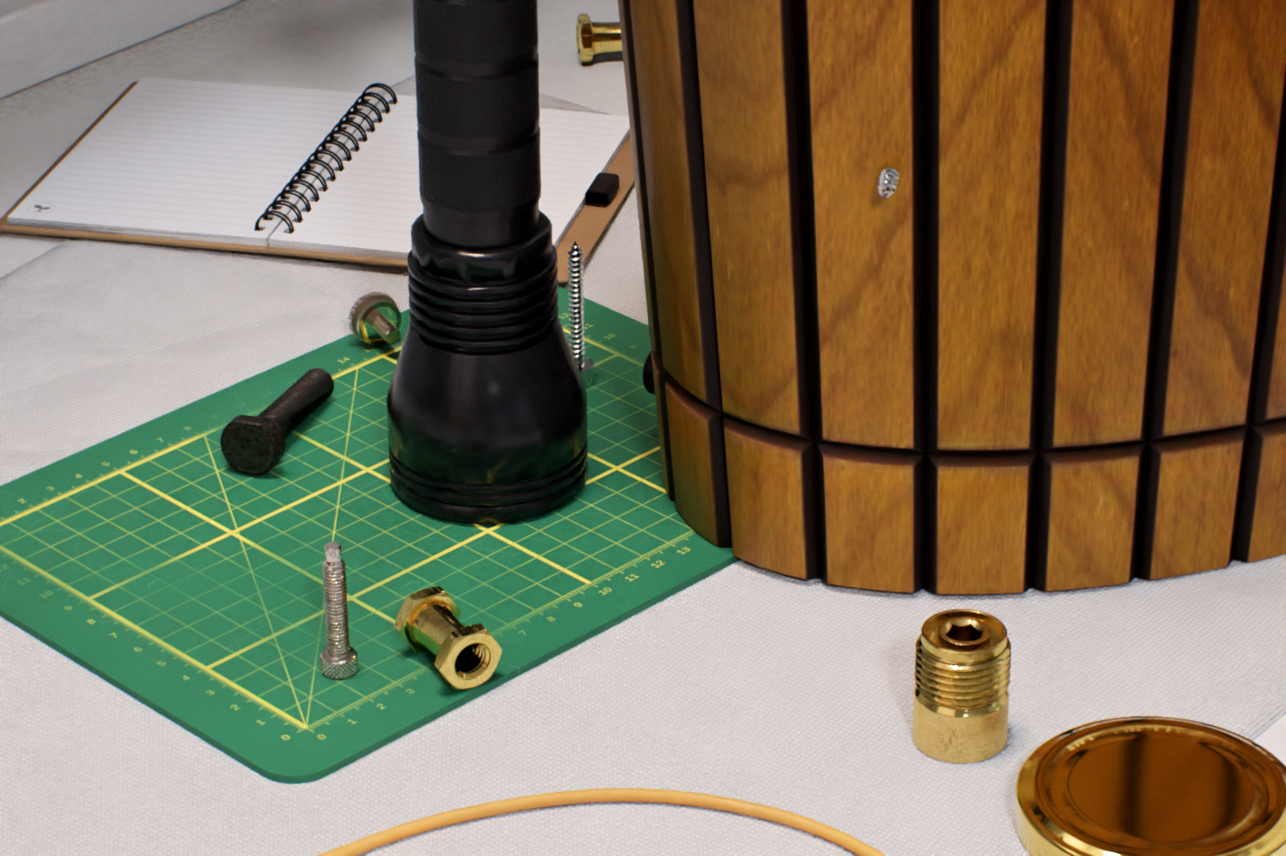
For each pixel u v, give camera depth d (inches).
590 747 36.77
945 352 37.61
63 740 36.90
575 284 42.74
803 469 38.72
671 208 38.23
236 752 36.53
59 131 50.24
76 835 35.43
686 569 39.62
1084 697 37.48
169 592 39.25
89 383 43.65
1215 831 34.65
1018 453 38.41
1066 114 36.27
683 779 36.26
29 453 42.15
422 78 38.74
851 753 36.64
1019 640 38.49
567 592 39.22
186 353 44.32
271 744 36.66
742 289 37.90
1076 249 37.08
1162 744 35.96
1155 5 35.80
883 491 38.57
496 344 39.72
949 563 38.97
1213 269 37.59
